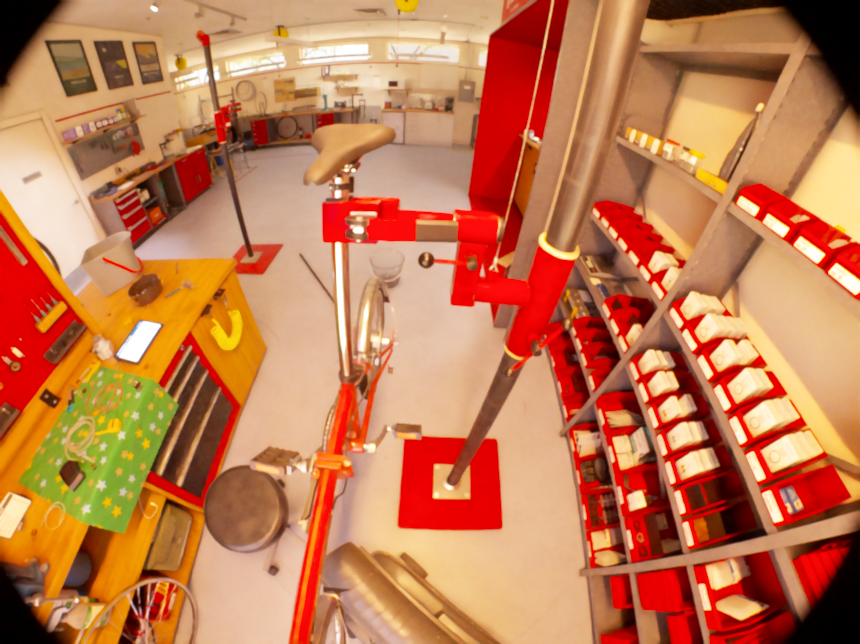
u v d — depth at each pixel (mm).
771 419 501
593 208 1587
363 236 449
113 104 2450
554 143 1433
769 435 513
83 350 956
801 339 570
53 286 777
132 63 2468
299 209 3933
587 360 1622
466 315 2590
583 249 1839
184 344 1189
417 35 5034
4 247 543
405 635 724
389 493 1547
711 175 709
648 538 939
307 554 404
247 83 5839
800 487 444
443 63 5708
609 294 1565
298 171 5211
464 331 2459
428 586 1072
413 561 1158
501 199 4494
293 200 4169
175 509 1062
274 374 2046
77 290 2559
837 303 450
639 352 1215
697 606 514
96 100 2179
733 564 552
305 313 2497
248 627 916
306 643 295
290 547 1262
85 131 2090
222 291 1429
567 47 1038
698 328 847
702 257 822
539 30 1982
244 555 1180
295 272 2891
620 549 1185
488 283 598
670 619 575
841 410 414
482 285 596
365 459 1683
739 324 775
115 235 1319
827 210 459
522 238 1906
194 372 1278
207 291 1344
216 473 1398
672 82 988
